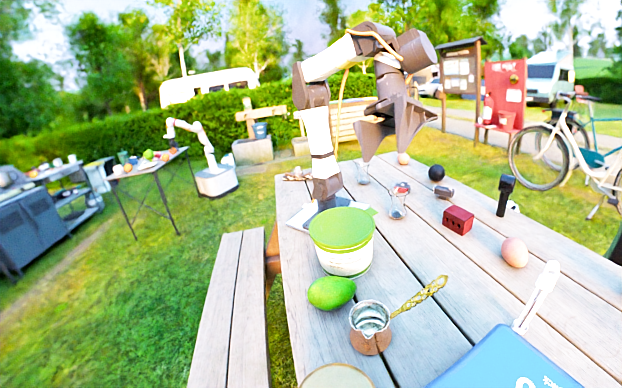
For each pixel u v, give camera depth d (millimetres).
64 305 762
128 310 858
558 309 255
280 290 1147
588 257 329
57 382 406
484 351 181
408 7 4524
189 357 686
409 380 220
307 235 602
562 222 1310
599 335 187
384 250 515
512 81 2656
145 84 21485
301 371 245
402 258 483
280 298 1102
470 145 3502
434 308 335
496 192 1936
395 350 270
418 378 220
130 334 716
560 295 278
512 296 313
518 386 133
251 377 400
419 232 564
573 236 1139
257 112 3883
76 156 2950
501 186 530
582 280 286
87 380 456
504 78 2816
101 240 1458
